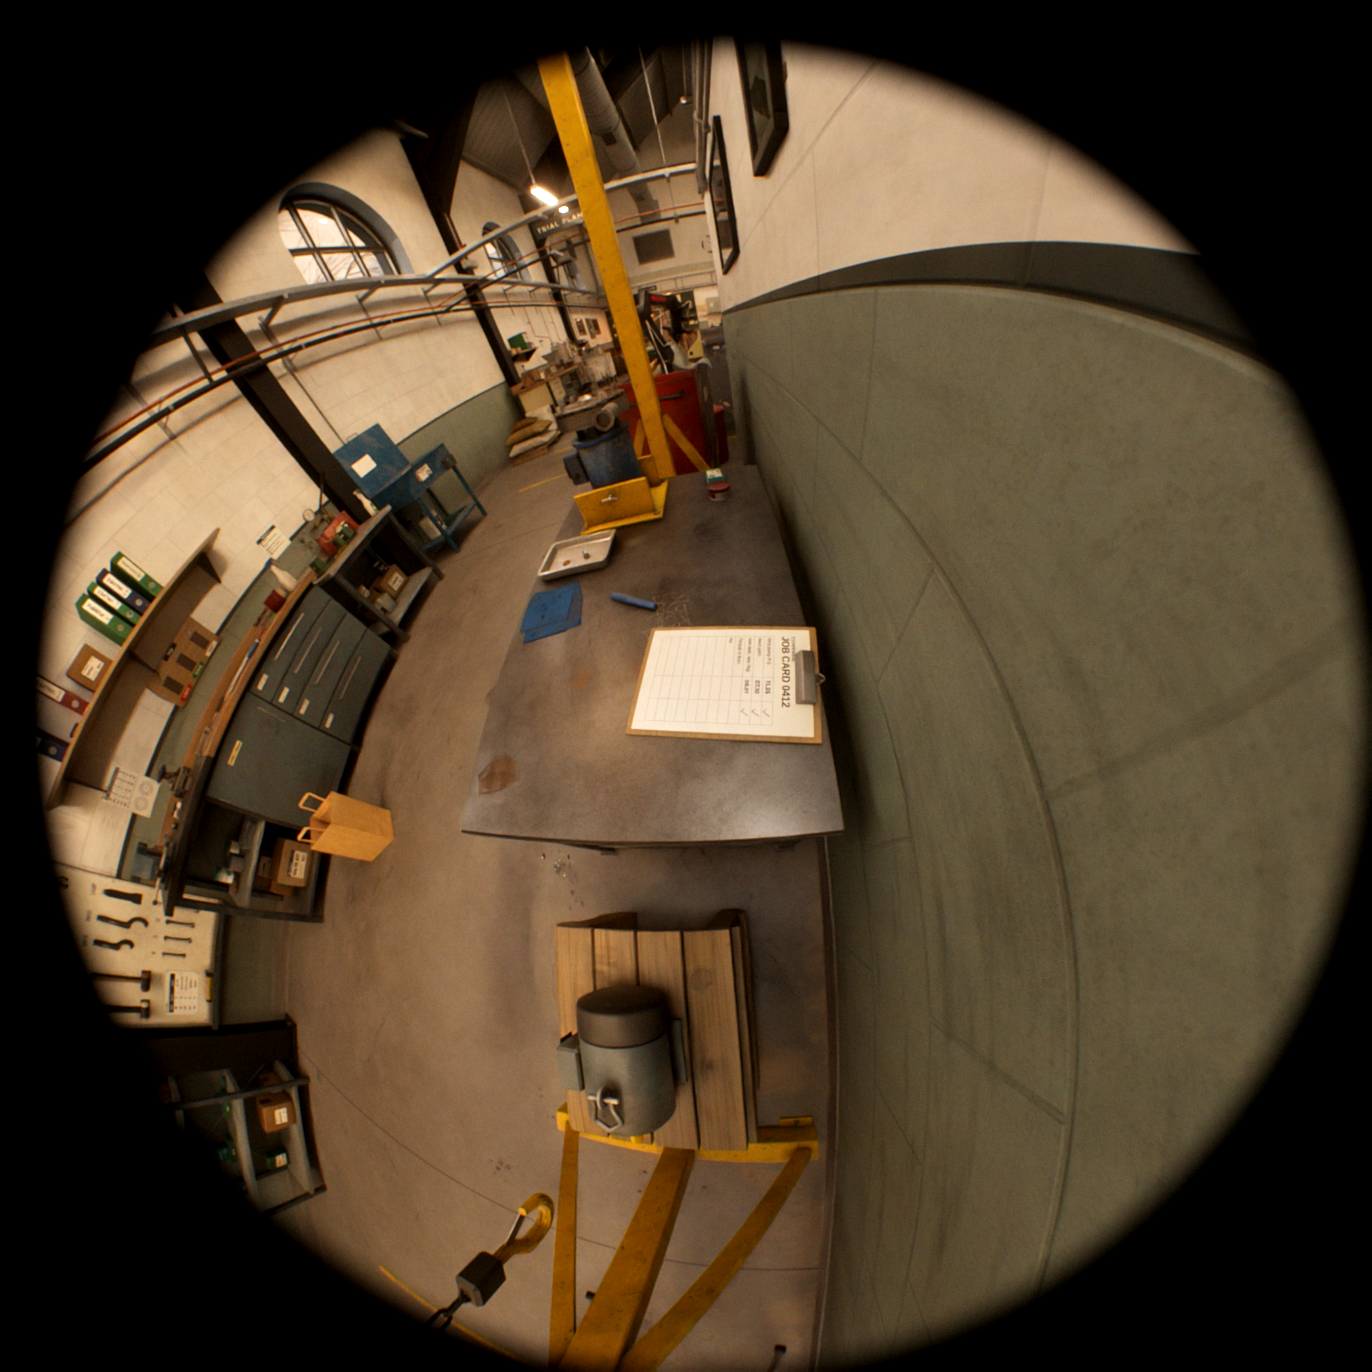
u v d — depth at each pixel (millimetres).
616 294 594
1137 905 69
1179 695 59
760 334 668
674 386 1130
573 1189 296
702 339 1751
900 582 328
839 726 676
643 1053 372
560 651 658
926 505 240
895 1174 177
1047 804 144
